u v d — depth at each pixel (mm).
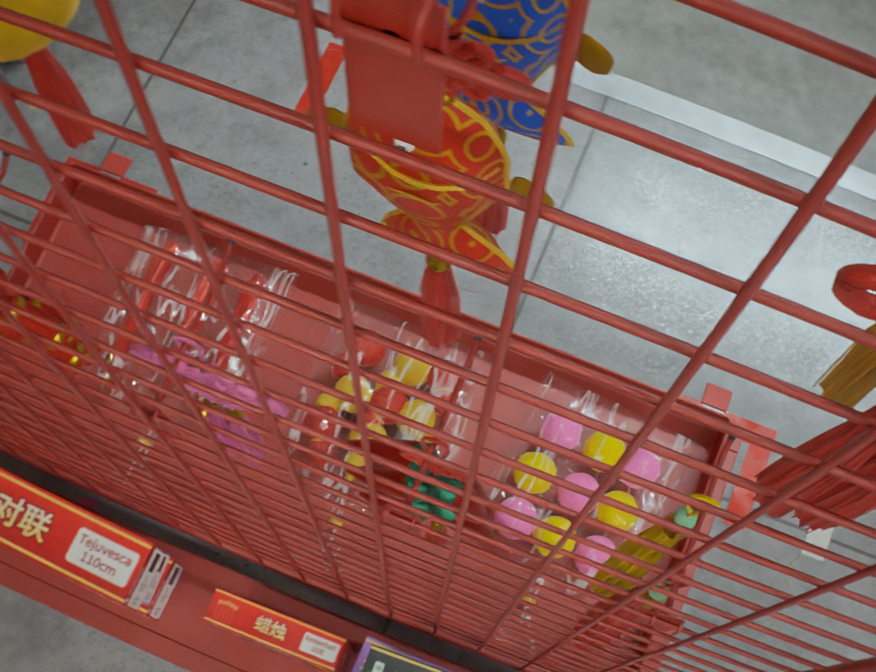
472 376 435
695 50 1836
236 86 1799
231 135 1775
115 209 1598
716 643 753
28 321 903
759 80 1824
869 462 447
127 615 1446
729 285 288
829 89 1824
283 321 1559
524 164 1773
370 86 273
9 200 1738
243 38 1823
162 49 1815
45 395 879
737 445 1529
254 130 1778
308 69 261
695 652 1578
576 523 565
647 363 1690
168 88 1796
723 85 1820
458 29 294
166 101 1789
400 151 295
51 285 1565
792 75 1829
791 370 1693
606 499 525
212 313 492
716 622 1590
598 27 1843
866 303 334
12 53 411
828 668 692
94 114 1781
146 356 881
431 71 257
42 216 1538
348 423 583
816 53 195
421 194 361
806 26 1856
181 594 1455
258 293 443
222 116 1784
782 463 498
